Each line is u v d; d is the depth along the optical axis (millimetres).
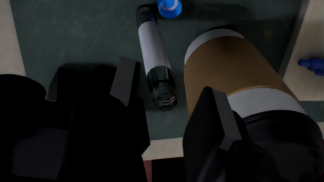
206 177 112
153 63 204
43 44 259
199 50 252
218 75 223
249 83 209
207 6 258
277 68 297
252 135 186
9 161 91
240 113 195
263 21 270
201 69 237
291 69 288
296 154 192
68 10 247
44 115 93
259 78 212
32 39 256
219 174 104
